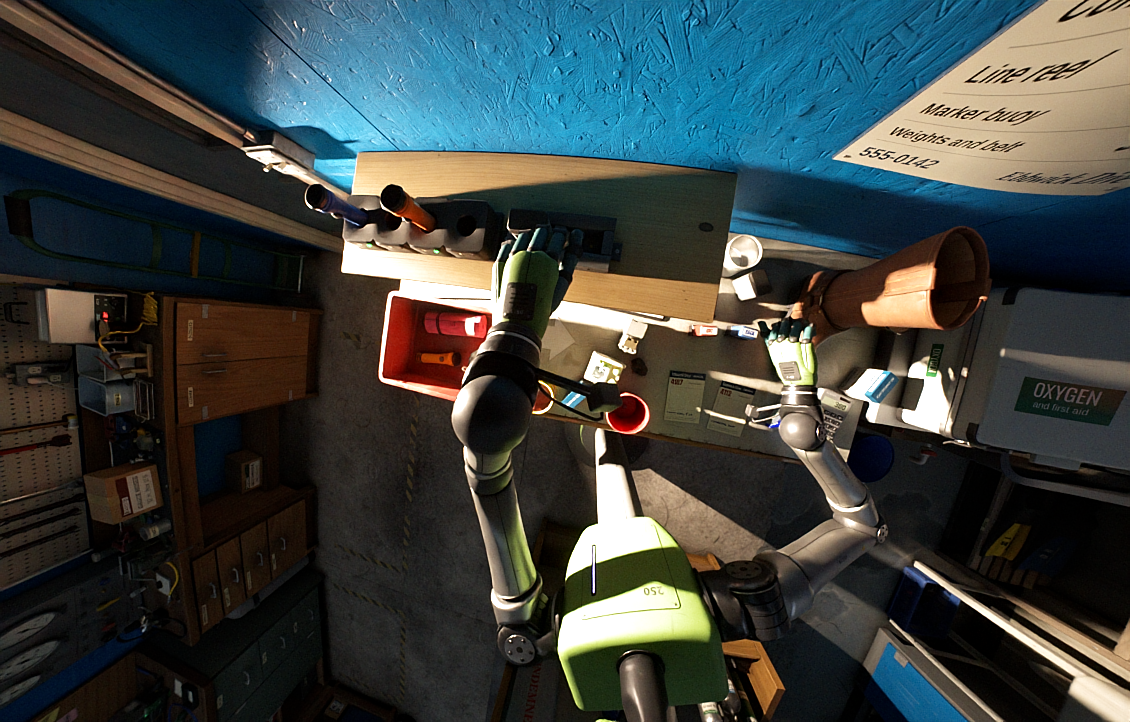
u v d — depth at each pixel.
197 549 1.308
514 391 0.228
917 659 1.323
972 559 1.264
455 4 0.250
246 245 1.553
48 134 0.664
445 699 2.112
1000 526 1.207
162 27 0.288
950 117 0.250
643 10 0.234
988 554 1.236
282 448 2.136
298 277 1.967
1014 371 0.430
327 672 2.318
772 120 0.330
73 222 1.039
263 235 1.580
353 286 1.899
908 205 0.412
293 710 2.021
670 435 0.751
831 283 0.533
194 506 1.289
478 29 0.277
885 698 1.372
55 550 1.109
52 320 0.916
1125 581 1.092
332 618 2.230
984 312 0.461
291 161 0.546
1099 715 0.906
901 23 0.194
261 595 1.727
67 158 0.695
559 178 0.502
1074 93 0.216
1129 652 0.931
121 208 1.156
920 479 1.419
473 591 1.953
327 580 2.190
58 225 1.009
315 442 2.068
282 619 1.779
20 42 0.442
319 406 2.032
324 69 0.344
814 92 0.275
